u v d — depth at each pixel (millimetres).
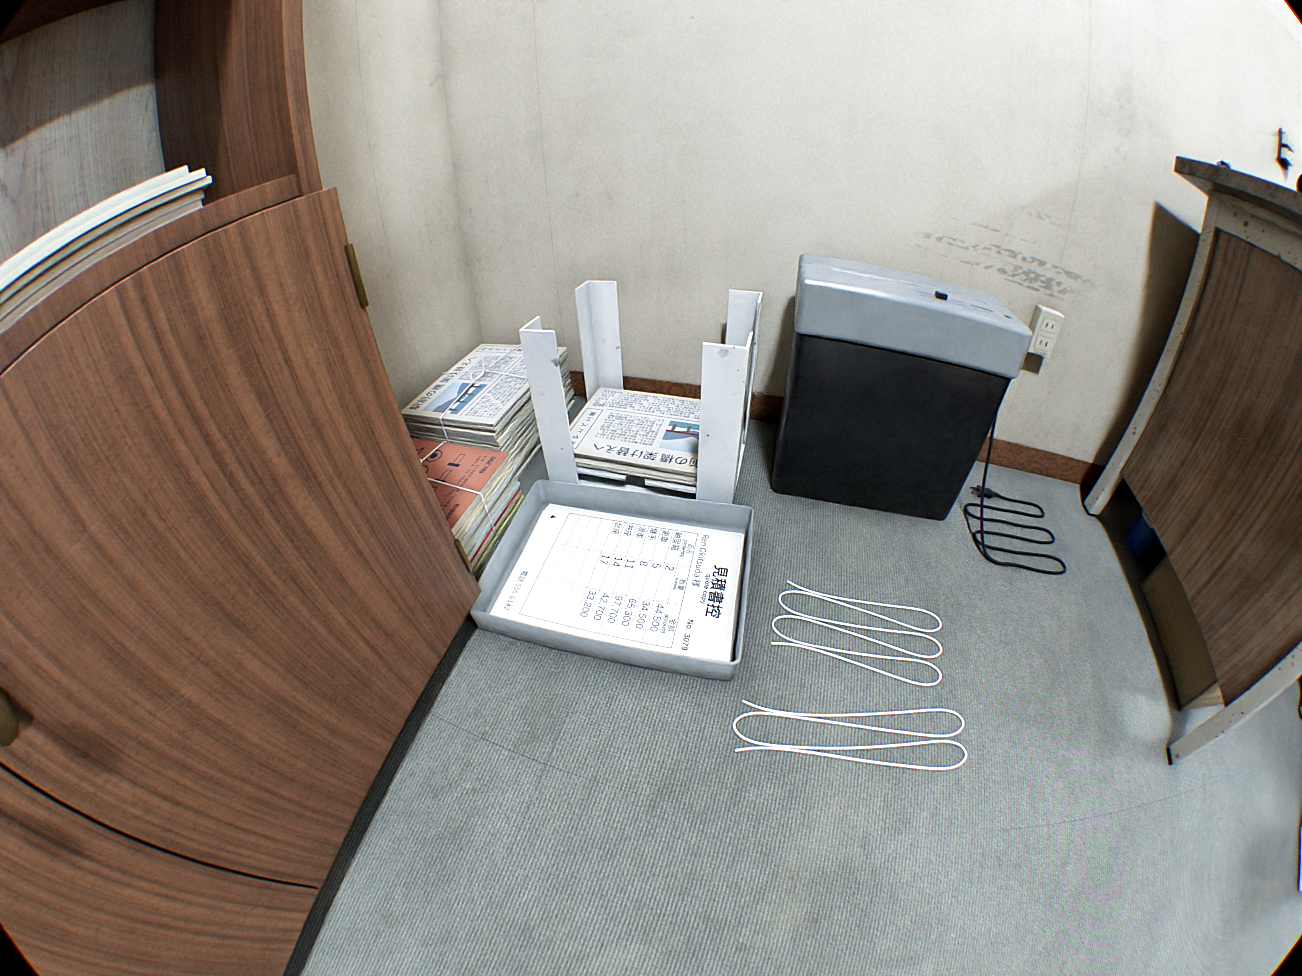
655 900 296
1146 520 507
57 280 69
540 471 773
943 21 314
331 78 352
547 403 638
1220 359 274
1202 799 170
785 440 647
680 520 668
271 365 210
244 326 183
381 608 346
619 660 492
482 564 614
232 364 181
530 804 370
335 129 408
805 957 235
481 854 322
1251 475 218
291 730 236
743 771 397
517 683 479
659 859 329
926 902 253
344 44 334
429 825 338
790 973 224
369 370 298
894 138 476
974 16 285
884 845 313
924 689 444
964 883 256
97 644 94
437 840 327
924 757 380
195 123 159
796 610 549
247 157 186
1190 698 279
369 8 327
